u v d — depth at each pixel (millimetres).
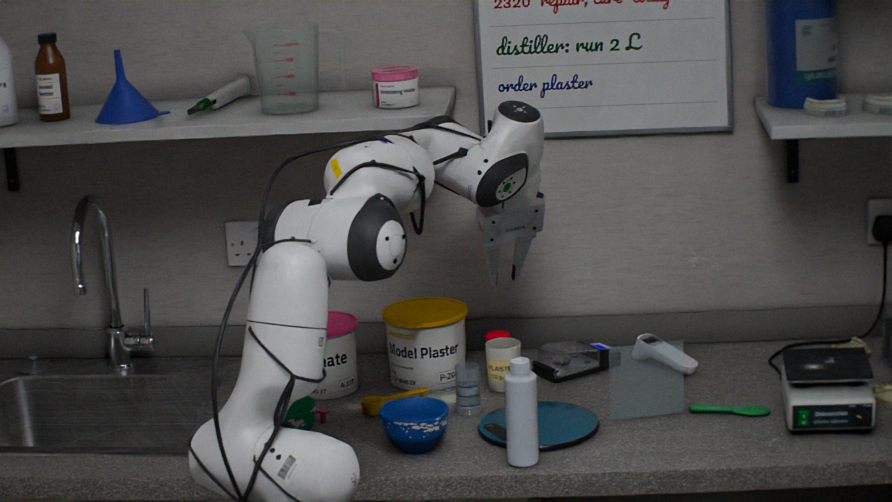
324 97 2941
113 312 3076
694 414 2666
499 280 3043
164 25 3014
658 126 2922
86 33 3038
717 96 2894
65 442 3104
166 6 3005
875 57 2847
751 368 2854
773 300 2980
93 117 2918
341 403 2850
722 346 2981
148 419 3071
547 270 3026
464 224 3027
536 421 2503
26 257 3163
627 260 3001
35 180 3122
